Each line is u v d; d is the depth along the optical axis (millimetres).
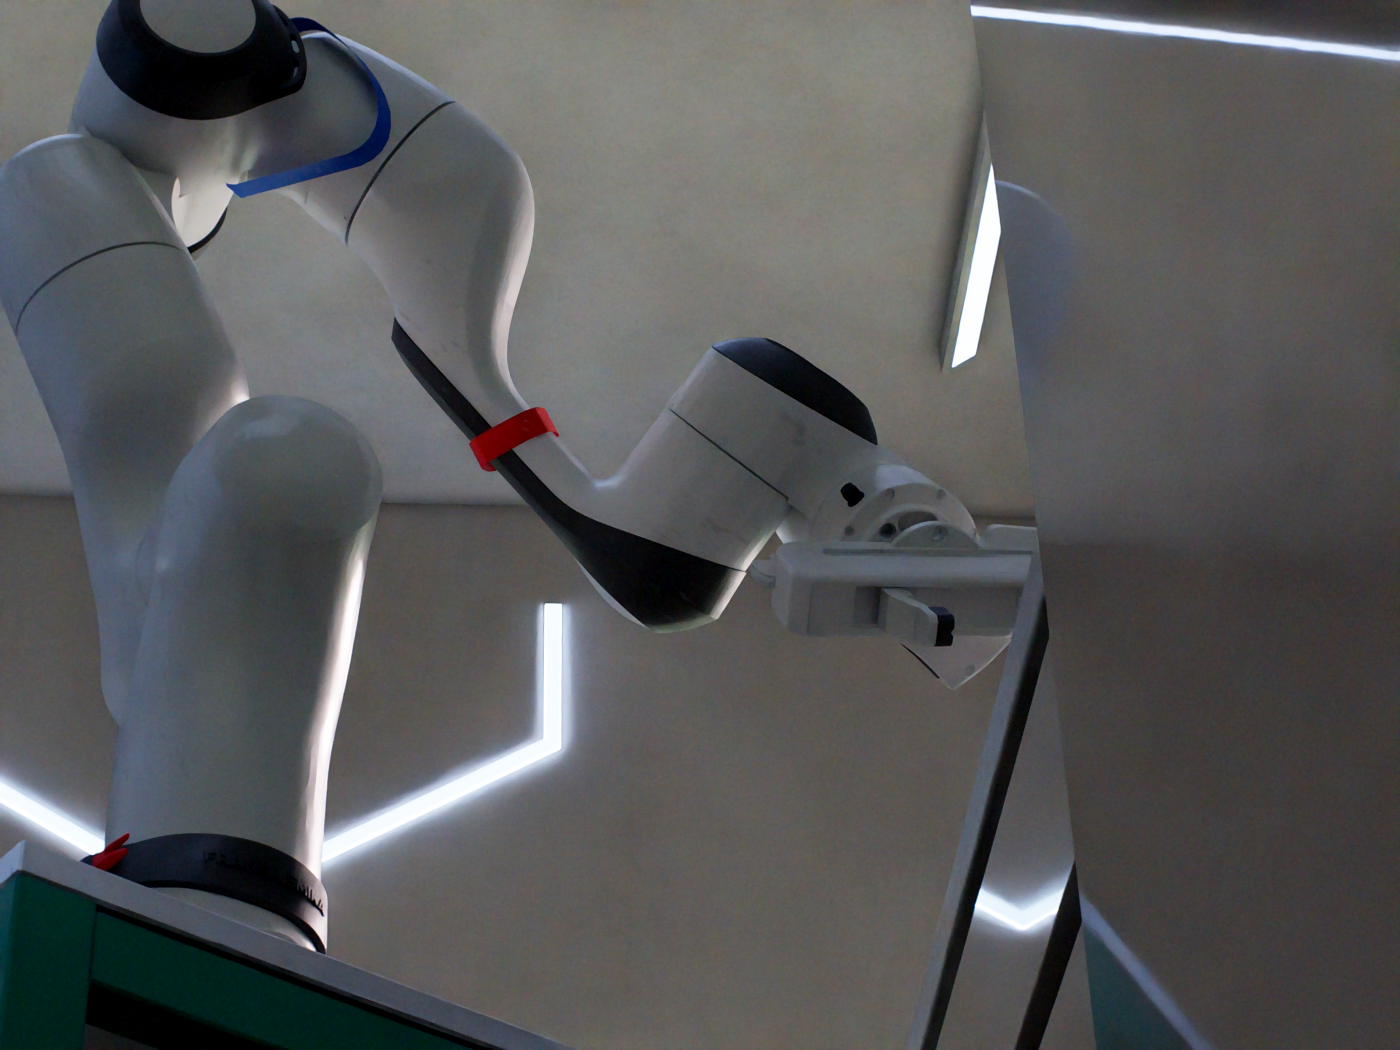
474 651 5968
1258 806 197
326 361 5830
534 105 5296
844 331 5796
